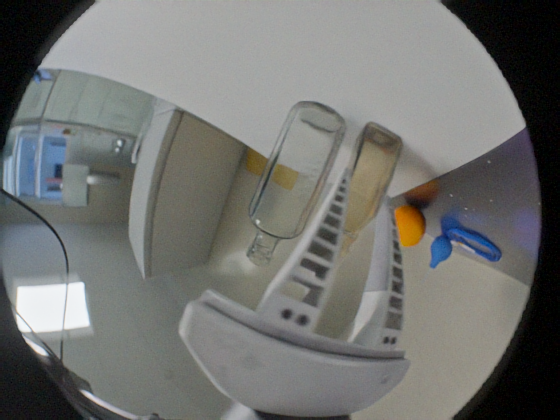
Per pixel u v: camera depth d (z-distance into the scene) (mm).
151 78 100
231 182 1159
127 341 678
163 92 146
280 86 92
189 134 688
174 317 1285
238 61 71
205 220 1110
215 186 1042
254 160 1023
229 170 1080
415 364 128
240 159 1115
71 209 1084
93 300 718
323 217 69
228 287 1250
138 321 955
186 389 586
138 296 1224
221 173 1030
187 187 850
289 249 961
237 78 95
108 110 901
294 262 56
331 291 812
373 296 62
